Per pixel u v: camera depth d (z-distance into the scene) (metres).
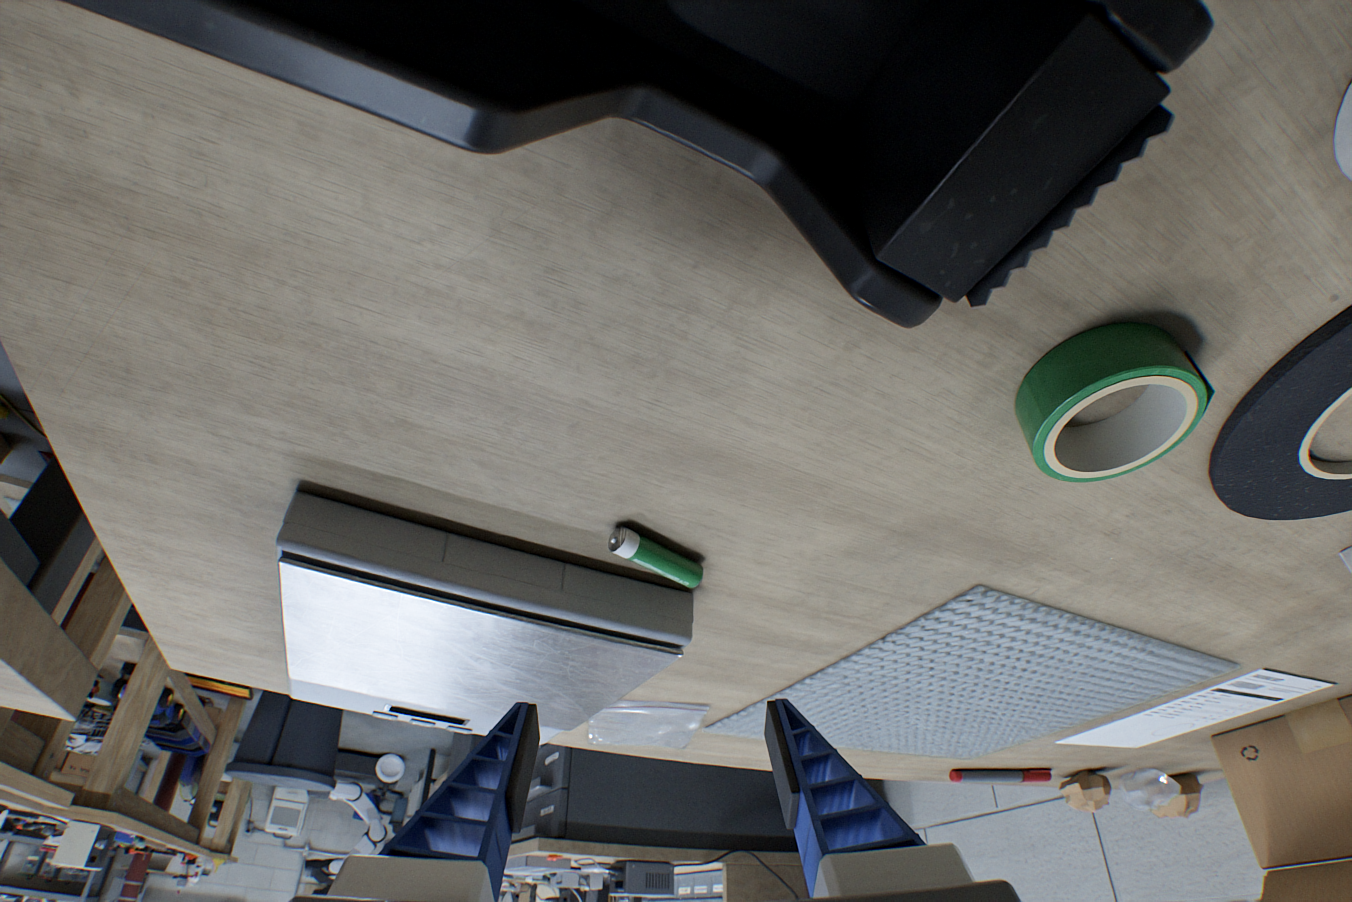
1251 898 0.744
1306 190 0.123
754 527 0.244
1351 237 0.132
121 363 0.174
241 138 0.122
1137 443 0.179
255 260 0.147
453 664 0.287
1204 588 0.291
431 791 4.094
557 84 0.075
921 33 0.091
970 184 0.078
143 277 0.149
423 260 0.149
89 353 0.171
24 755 1.124
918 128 0.086
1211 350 0.165
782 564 0.267
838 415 0.193
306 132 0.122
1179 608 0.310
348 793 4.207
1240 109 0.111
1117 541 0.252
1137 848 0.903
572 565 0.265
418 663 0.288
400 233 0.143
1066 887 0.984
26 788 1.052
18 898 4.194
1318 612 0.320
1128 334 0.155
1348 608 0.317
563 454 0.210
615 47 0.092
